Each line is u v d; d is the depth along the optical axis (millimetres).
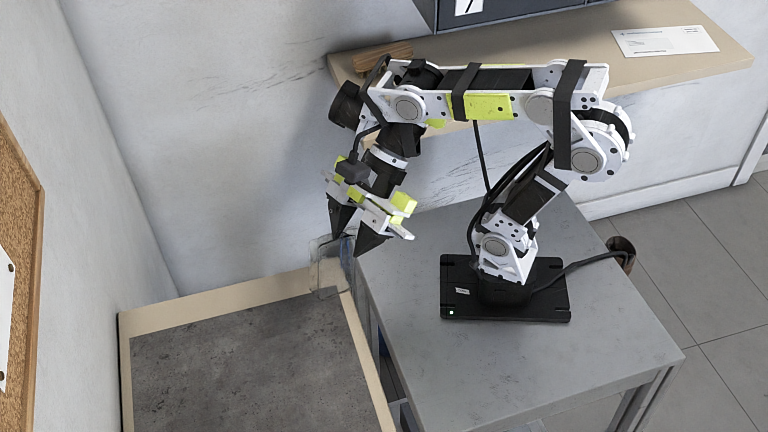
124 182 1561
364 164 946
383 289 1149
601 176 852
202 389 1072
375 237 987
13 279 684
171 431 1026
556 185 891
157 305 1183
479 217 1018
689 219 2362
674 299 2138
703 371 1968
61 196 1015
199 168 1712
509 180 984
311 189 1878
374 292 1145
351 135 1781
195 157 1684
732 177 2427
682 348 2020
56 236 943
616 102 1987
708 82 2042
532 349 1066
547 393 1015
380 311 1119
